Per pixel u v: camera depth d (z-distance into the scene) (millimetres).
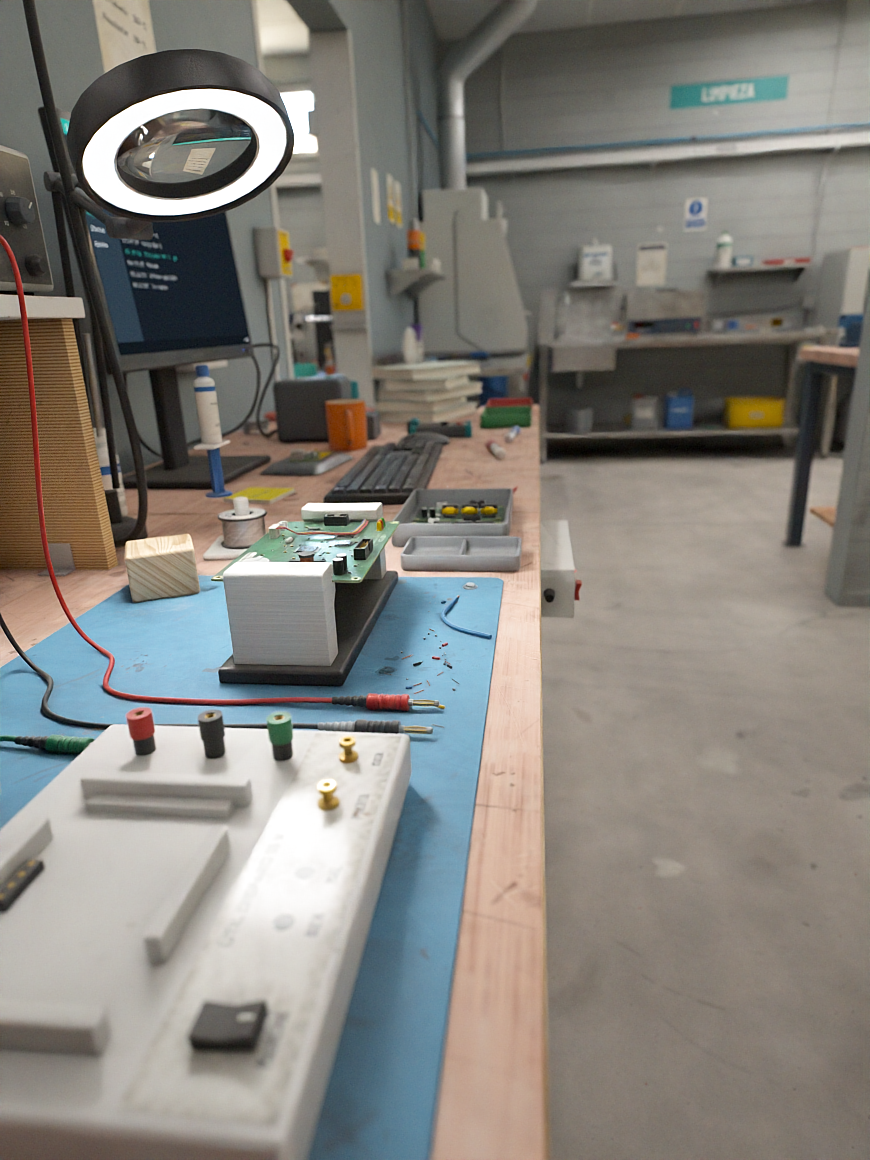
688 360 6028
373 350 3396
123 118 529
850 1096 1101
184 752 388
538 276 5974
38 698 518
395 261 3908
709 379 6054
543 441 5736
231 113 561
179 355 1173
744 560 3409
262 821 331
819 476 4997
